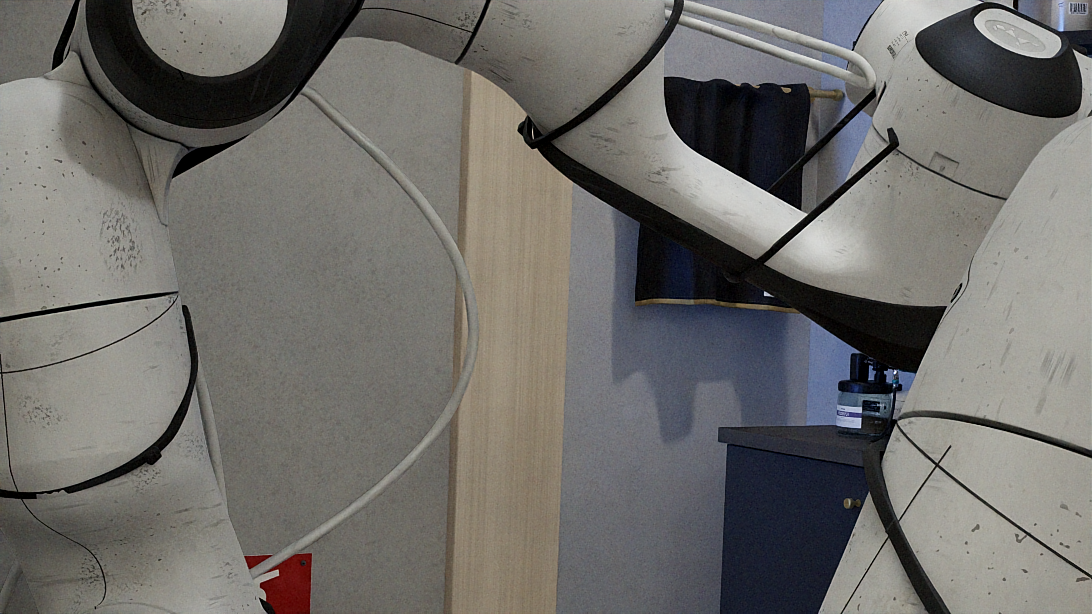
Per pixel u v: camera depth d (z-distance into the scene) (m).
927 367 0.686
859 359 4.169
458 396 1.294
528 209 2.119
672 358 4.566
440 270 2.093
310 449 2.039
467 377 1.292
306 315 2.030
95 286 1.144
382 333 2.068
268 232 2.009
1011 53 1.245
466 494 2.102
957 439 0.657
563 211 2.137
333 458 2.050
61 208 1.143
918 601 0.644
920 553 0.650
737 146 4.523
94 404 1.140
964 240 1.261
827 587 4.033
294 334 2.026
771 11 4.640
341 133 2.038
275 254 2.013
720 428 4.251
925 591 0.641
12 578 1.272
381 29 1.214
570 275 4.441
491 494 2.115
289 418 2.027
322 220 2.033
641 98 1.234
